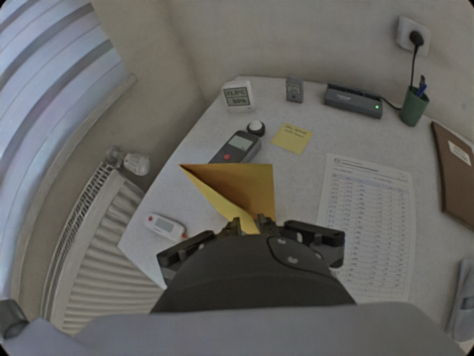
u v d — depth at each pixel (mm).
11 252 146
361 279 197
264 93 482
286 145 362
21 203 187
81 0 153
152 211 349
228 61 553
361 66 356
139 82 461
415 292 144
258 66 527
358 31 276
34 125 257
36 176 240
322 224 261
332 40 340
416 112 265
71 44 214
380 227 228
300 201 292
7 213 143
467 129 206
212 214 317
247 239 60
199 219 317
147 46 426
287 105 432
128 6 288
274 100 454
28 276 185
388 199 247
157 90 537
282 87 483
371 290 181
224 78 631
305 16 315
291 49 424
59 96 309
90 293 316
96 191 363
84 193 355
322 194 288
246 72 568
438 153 241
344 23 279
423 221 200
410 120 295
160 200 360
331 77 441
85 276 307
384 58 292
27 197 217
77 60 254
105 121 404
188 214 327
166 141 653
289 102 438
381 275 188
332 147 334
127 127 480
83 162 371
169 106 611
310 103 420
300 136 367
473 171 161
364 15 228
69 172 335
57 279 234
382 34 241
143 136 548
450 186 187
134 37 370
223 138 414
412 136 295
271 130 395
